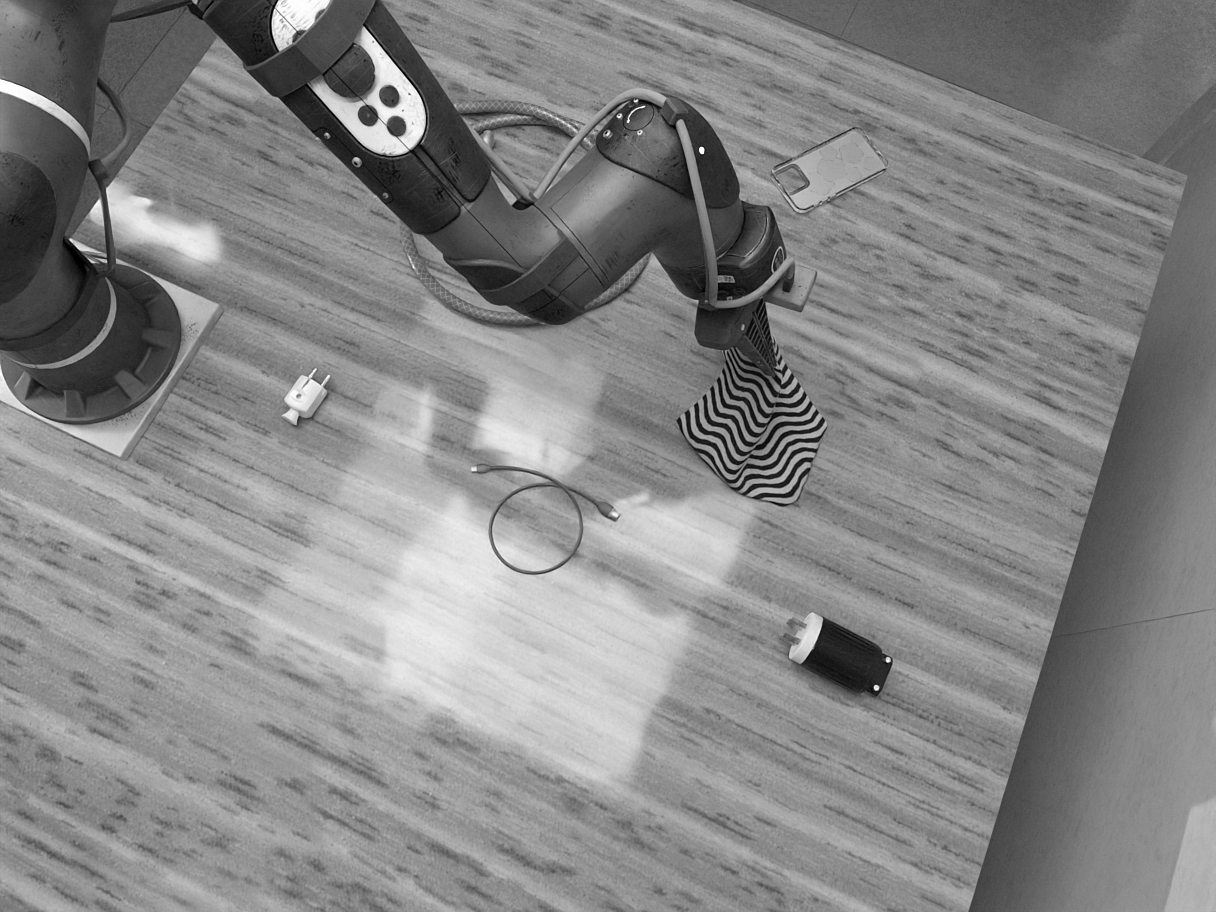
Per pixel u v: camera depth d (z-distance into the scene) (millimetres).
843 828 931
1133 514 1391
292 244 1113
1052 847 1195
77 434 1016
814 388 1076
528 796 931
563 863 913
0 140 705
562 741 948
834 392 1075
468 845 916
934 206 1156
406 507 1018
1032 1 2234
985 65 2172
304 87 530
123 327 989
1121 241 1149
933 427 1066
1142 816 1045
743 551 1015
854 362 1088
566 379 1070
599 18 1230
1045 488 1047
